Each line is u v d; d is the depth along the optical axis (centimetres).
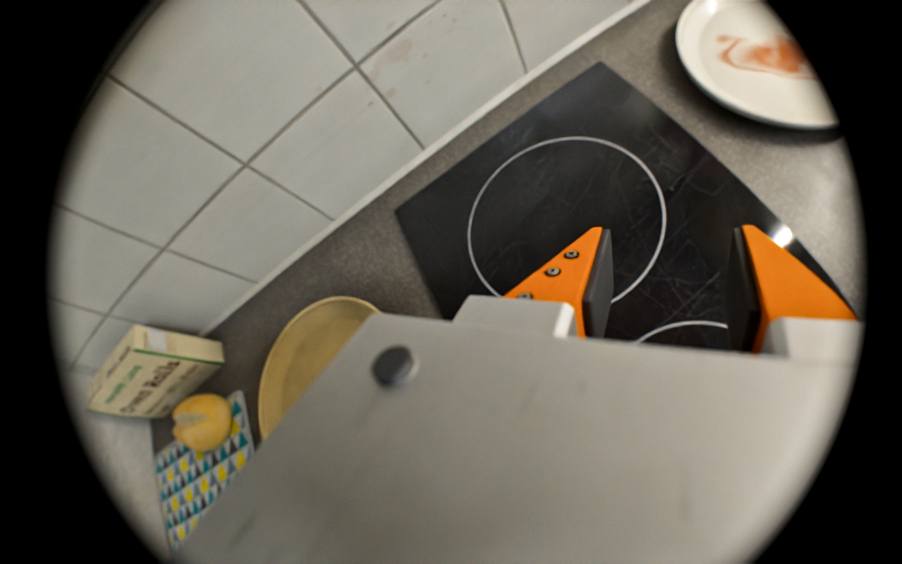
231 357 48.2
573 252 8.3
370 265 42.4
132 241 35.2
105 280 37.0
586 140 34.9
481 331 5.0
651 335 27.3
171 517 44.1
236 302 50.5
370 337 5.7
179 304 45.7
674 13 35.7
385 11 29.2
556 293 7.3
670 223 29.2
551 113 37.6
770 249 6.5
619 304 29.0
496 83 40.1
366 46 31.0
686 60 31.2
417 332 5.4
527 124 38.5
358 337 5.8
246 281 48.2
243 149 33.6
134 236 34.9
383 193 45.2
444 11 31.3
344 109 35.1
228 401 45.4
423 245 39.3
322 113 34.4
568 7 35.6
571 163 34.8
